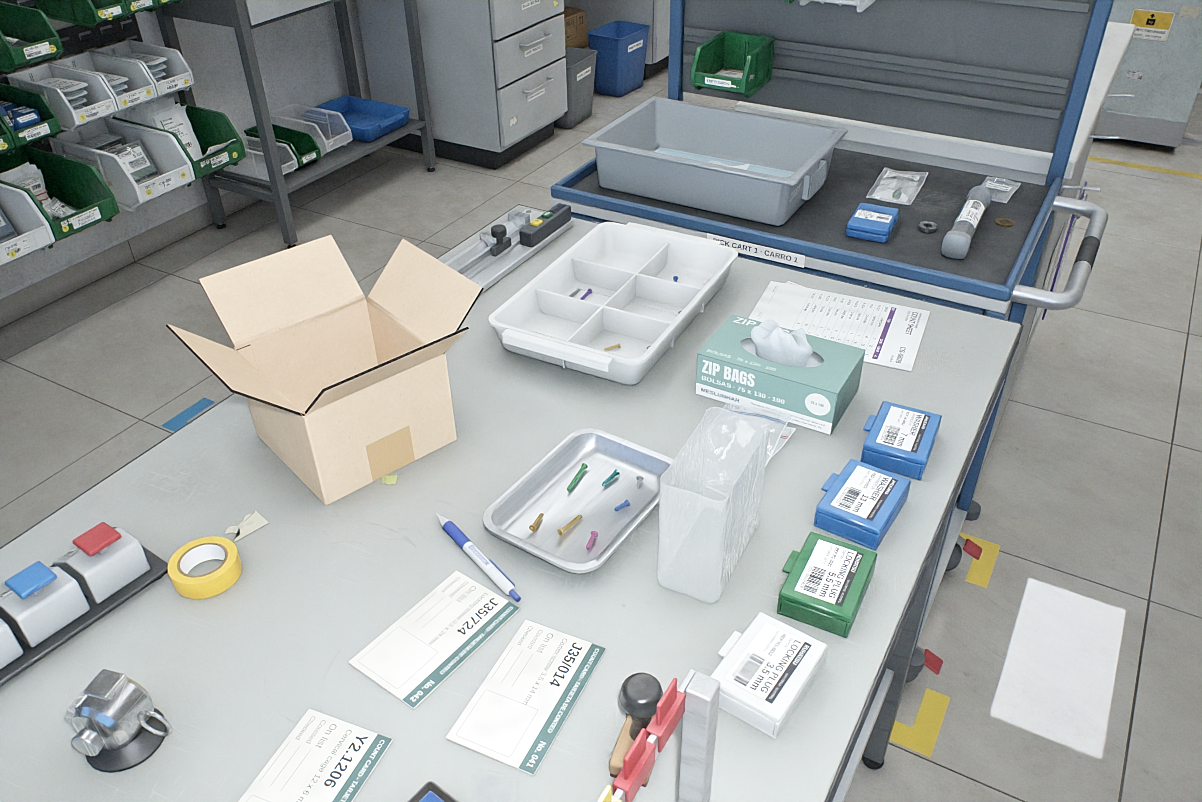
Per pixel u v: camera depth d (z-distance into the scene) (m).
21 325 3.008
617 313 1.167
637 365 1.068
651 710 0.668
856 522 0.875
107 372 2.786
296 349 1.017
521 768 0.701
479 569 0.867
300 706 0.749
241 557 0.883
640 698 0.666
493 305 1.251
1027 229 1.477
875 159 1.711
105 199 2.778
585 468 0.970
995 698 1.837
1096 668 1.891
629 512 0.922
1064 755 1.736
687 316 1.169
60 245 3.096
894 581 0.849
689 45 1.817
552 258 1.356
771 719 0.712
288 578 0.860
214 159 3.068
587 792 0.687
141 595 0.846
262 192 3.328
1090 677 1.874
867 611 0.821
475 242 1.399
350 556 0.882
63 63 2.919
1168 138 3.994
